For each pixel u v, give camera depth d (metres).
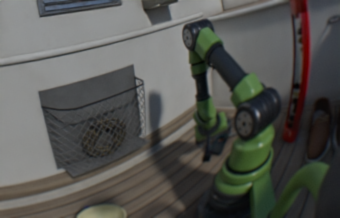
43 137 0.518
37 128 0.519
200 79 0.420
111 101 0.605
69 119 0.551
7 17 0.560
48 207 0.399
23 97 0.528
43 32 0.585
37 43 0.573
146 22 0.713
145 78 0.667
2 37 0.545
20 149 0.488
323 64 0.245
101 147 0.531
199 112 0.397
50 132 0.525
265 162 0.142
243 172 0.163
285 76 0.427
